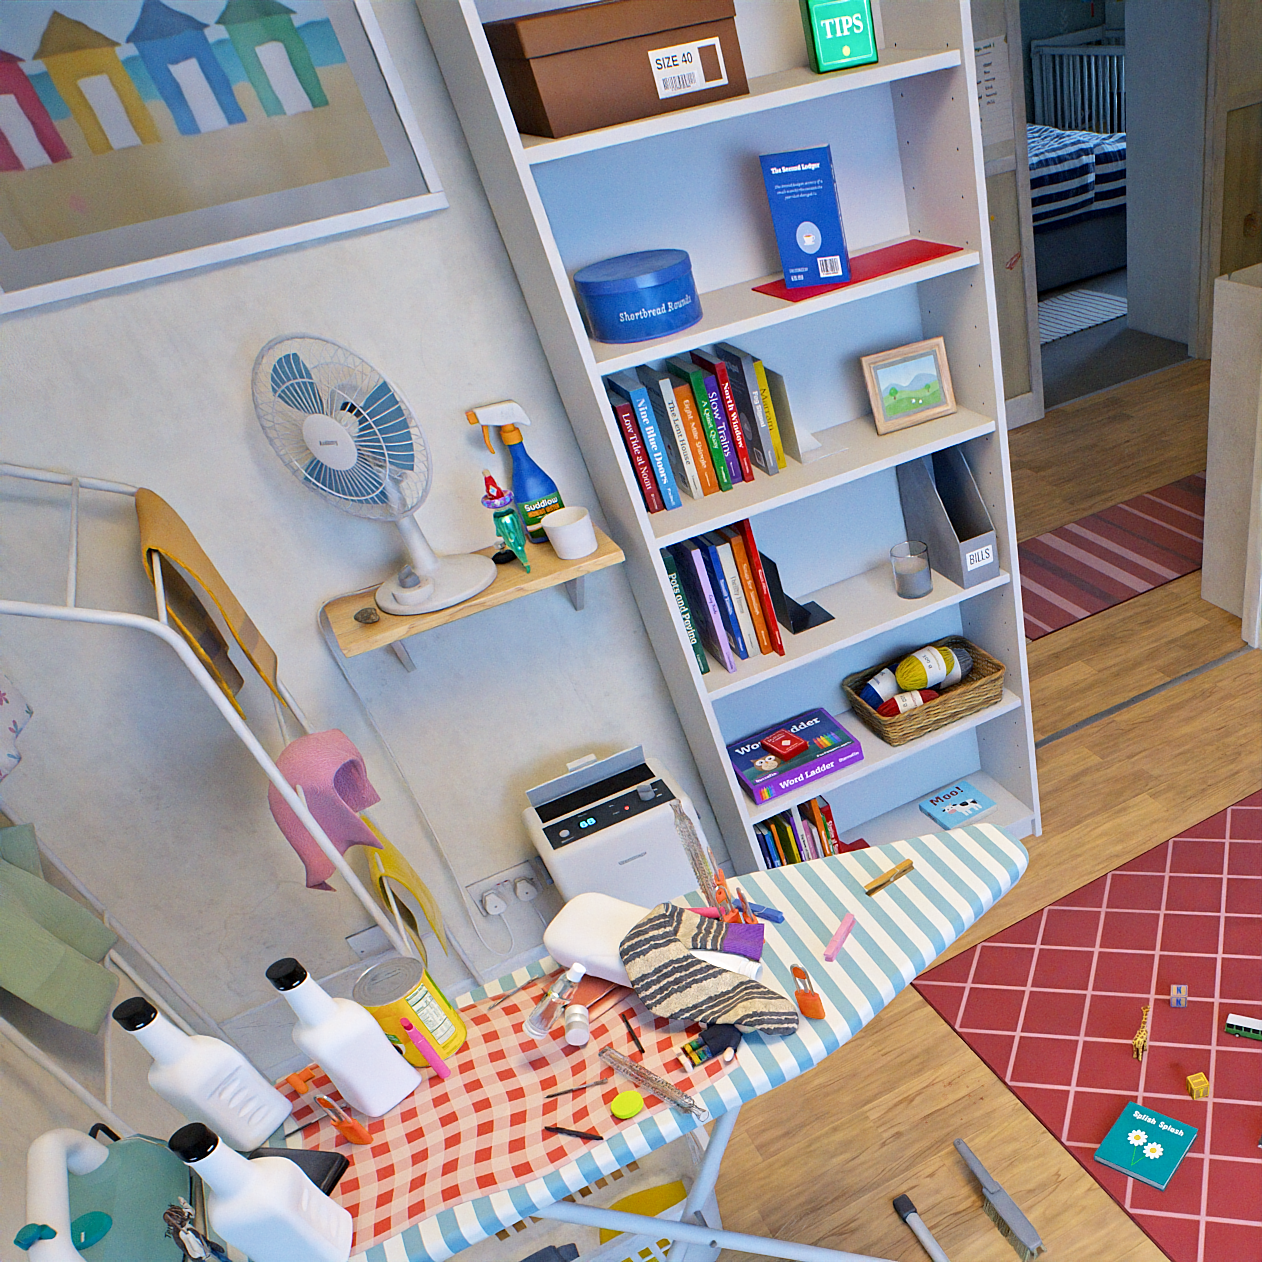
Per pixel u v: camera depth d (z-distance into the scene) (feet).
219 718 6.217
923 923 4.088
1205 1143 6.687
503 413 5.875
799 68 5.675
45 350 4.966
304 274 5.276
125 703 5.936
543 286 5.278
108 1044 5.495
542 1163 3.497
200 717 6.164
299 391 5.102
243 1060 3.590
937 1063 7.440
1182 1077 7.067
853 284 5.820
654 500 6.230
